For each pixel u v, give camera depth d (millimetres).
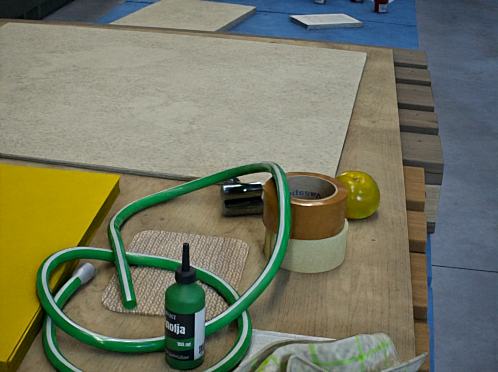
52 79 1818
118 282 1087
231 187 1264
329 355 877
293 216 1102
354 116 1717
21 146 1467
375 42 2897
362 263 1170
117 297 1054
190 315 901
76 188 1279
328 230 1119
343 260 1171
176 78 1856
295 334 1004
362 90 1876
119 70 1894
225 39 2176
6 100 1684
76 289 1071
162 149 1483
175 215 1277
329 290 1101
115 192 1318
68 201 1237
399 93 1912
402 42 2921
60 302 1017
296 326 1022
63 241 1126
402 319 1044
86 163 1413
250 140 1541
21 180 1295
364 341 897
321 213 1103
